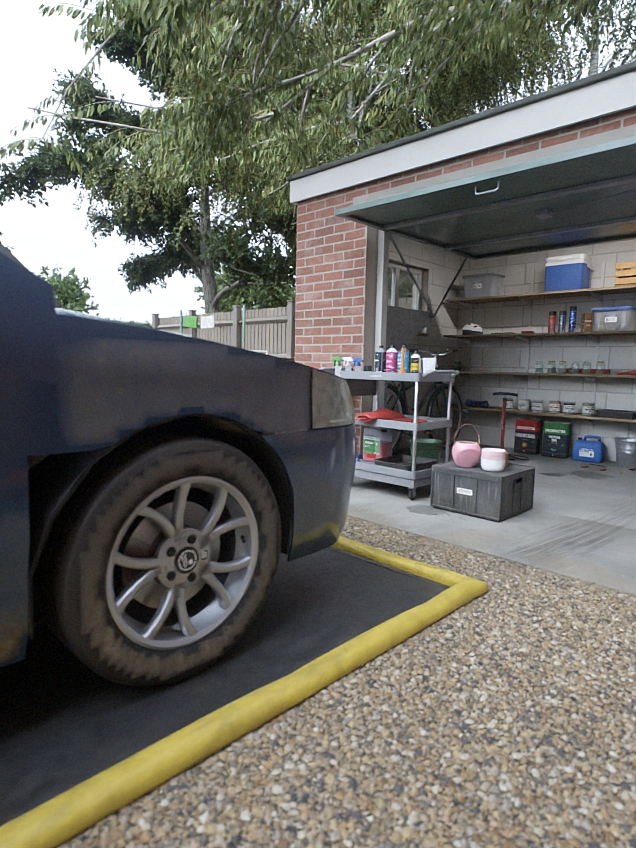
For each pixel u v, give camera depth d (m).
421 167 3.843
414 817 1.046
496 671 1.565
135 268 16.944
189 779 1.133
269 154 6.270
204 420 1.635
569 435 5.429
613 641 1.753
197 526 1.548
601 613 1.963
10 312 1.091
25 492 1.117
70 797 1.021
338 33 7.867
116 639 1.305
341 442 1.856
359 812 1.054
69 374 1.164
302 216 4.692
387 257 4.332
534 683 1.509
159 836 0.995
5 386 1.076
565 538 2.821
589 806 1.088
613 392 5.299
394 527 2.946
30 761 1.162
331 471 1.831
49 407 1.141
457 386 6.482
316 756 1.206
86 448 1.202
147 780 1.090
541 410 5.545
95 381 1.208
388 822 1.034
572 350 5.543
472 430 6.377
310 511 1.798
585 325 5.224
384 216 3.935
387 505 3.411
